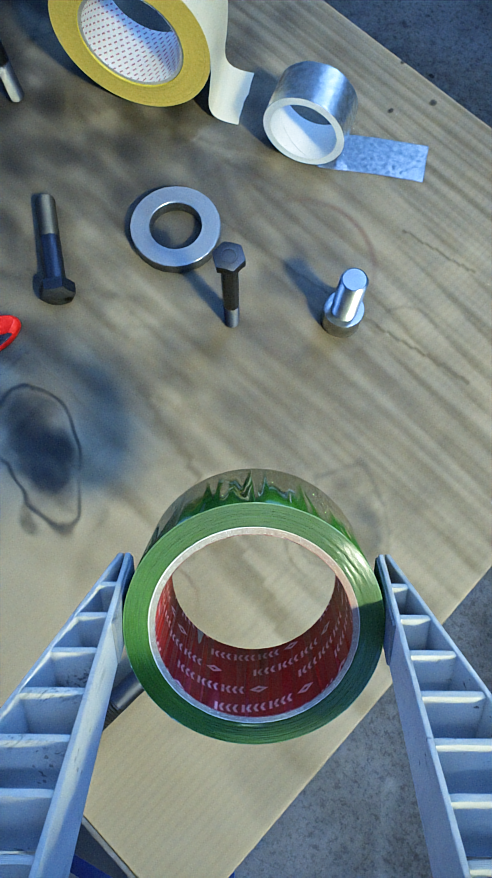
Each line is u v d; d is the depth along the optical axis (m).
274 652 0.255
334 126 0.472
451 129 0.533
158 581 0.207
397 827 1.165
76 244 0.501
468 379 0.476
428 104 0.539
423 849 1.157
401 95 0.541
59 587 0.434
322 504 0.224
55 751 0.164
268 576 0.438
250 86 0.541
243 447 0.461
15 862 0.136
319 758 0.409
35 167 0.518
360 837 1.161
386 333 0.485
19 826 0.155
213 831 0.398
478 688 0.177
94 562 0.439
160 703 0.215
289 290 0.493
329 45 0.553
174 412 0.467
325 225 0.508
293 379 0.475
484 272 0.499
